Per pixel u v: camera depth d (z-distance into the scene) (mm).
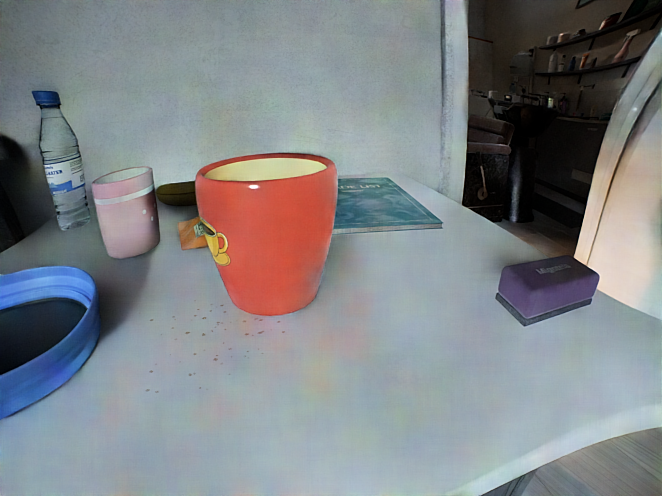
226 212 235
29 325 245
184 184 543
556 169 3484
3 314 264
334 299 307
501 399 191
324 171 249
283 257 253
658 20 2762
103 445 158
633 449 838
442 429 177
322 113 666
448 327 266
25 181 541
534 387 195
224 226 241
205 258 381
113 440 162
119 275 345
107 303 295
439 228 450
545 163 3646
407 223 444
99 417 175
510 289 272
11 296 275
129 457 153
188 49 544
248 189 226
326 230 269
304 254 260
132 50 513
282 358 240
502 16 4125
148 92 556
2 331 238
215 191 233
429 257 376
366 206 505
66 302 286
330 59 624
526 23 3790
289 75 619
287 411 197
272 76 611
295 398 206
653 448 848
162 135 598
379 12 601
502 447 158
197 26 530
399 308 292
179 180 643
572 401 178
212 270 356
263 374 225
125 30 495
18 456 153
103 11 476
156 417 183
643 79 960
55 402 182
